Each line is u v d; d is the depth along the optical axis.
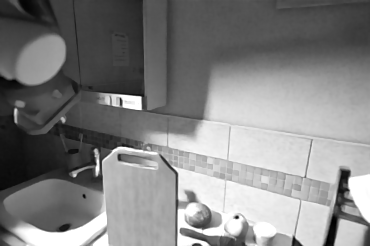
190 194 0.943
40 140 1.362
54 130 1.275
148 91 0.790
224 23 0.740
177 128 0.900
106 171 0.646
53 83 0.321
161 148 0.958
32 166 1.471
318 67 0.649
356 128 0.640
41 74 0.262
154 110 0.943
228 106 0.796
